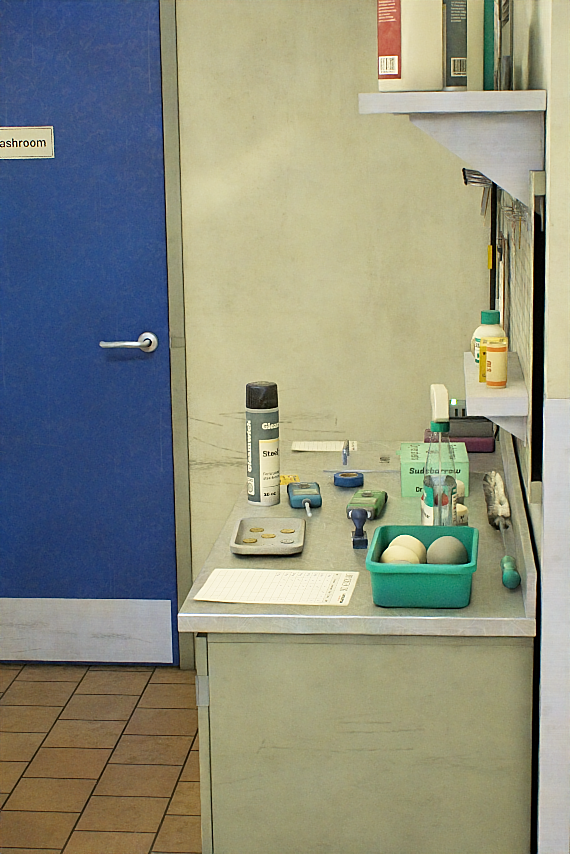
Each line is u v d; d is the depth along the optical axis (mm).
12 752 4431
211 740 2679
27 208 4828
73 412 4933
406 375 4817
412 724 2641
